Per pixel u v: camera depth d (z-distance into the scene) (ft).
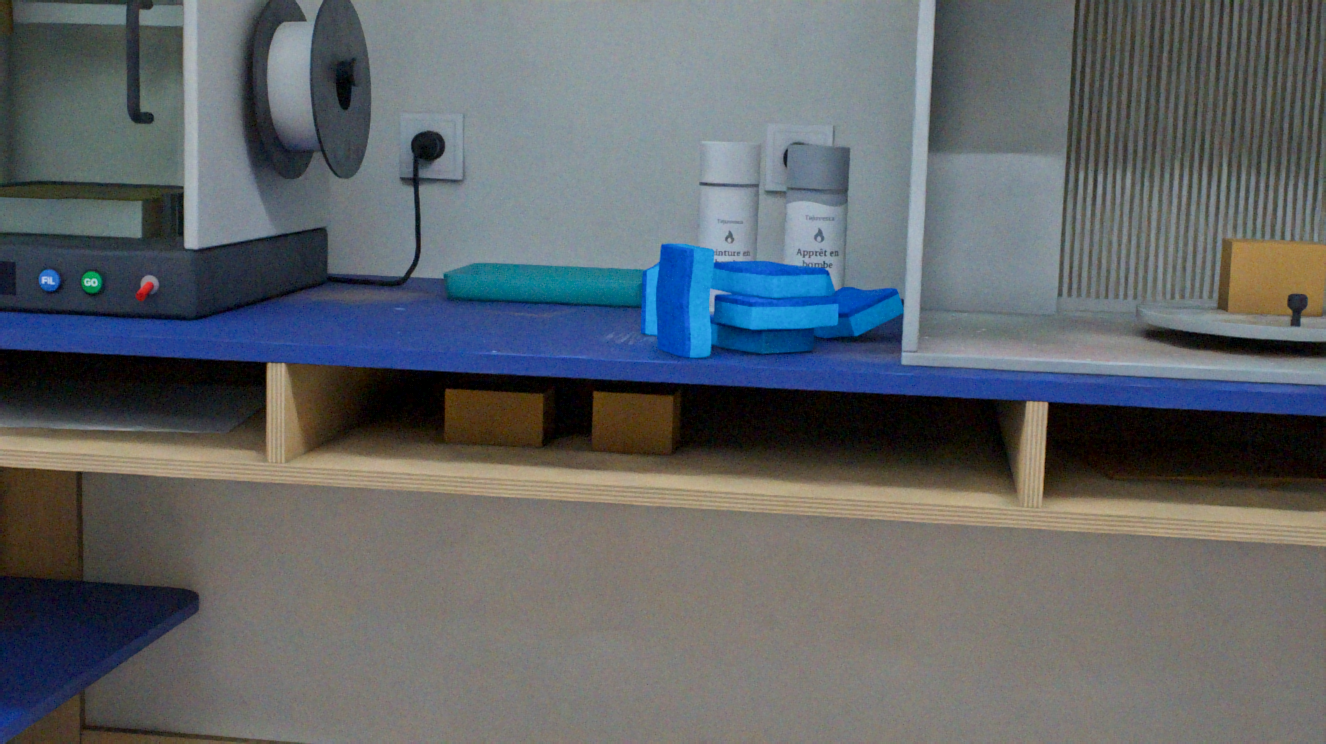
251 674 7.993
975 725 7.563
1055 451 6.090
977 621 7.504
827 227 6.291
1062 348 5.534
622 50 7.399
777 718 7.680
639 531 7.657
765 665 7.657
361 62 6.604
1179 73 6.501
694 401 6.917
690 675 7.709
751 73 7.338
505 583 7.771
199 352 5.464
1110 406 7.111
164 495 7.939
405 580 7.834
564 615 7.753
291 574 7.904
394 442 5.885
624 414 5.809
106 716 8.119
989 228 6.498
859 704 7.621
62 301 5.924
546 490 5.368
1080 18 6.411
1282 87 6.458
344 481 5.453
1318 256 5.742
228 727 8.042
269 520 7.886
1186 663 7.405
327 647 7.925
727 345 5.582
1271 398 5.037
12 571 8.018
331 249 7.685
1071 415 6.859
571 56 7.432
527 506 7.712
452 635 7.837
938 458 5.898
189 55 5.787
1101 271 6.516
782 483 5.417
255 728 8.024
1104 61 6.532
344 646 7.914
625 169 7.462
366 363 5.394
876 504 5.234
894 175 7.311
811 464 5.729
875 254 7.364
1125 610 7.411
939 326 6.028
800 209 6.299
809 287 5.489
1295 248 5.749
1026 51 6.399
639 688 7.749
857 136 7.312
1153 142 6.545
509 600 7.779
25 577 7.995
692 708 7.727
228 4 6.029
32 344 5.537
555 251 7.549
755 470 5.604
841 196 6.306
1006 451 6.021
